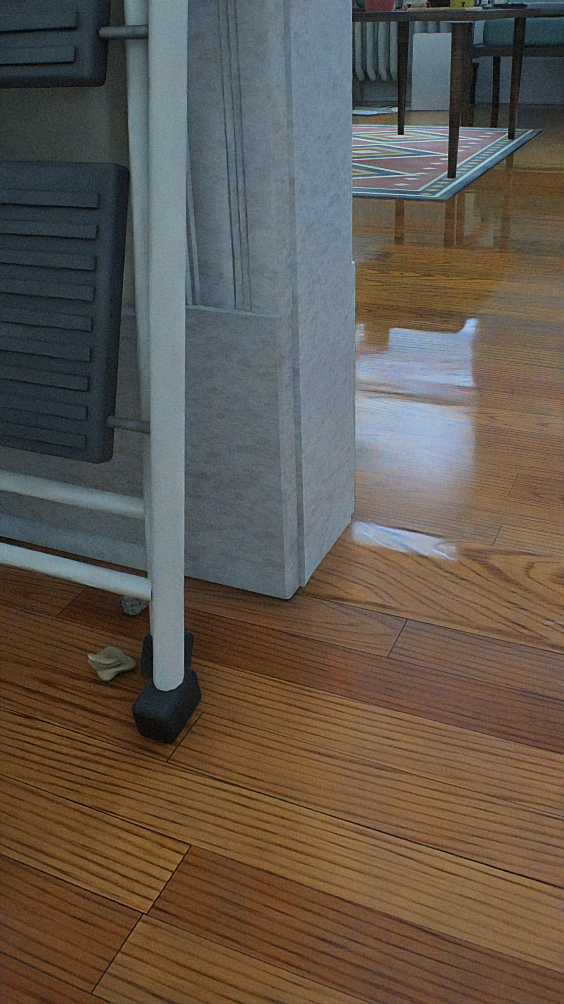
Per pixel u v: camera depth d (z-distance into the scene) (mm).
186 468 787
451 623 771
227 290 697
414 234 2020
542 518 921
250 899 541
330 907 534
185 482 795
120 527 867
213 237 680
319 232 711
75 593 833
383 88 4675
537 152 3030
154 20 505
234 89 618
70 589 839
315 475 801
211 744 658
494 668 720
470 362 1312
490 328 1441
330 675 721
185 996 487
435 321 1480
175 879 556
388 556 860
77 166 579
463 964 498
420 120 3895
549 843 568
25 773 638
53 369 612
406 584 819
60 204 585
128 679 725
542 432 1098
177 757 647
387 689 703
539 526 907
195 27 609
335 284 764
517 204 2278
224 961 505
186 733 670
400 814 595
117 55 661
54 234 590
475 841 573
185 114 530
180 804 609
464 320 1480
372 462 1044
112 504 670
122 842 582
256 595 821
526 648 740
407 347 1376
